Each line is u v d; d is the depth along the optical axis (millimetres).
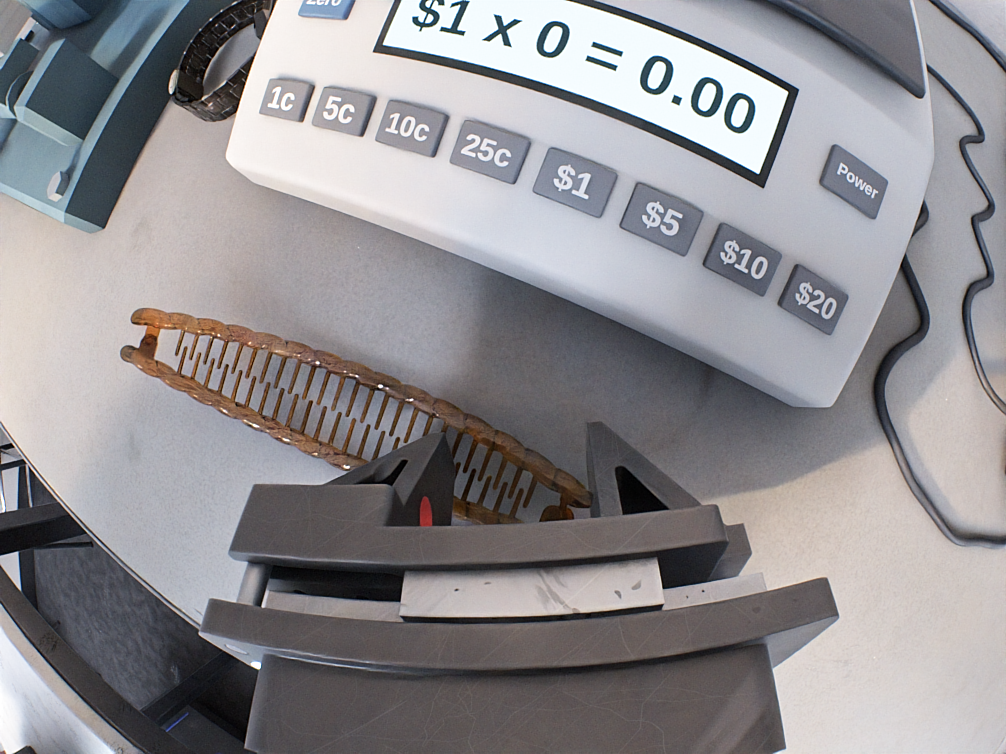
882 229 96
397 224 136
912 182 89
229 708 1060
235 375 154
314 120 120
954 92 137
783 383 118
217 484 153
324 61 115
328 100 117
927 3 143
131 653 1094
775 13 88
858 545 136
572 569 68
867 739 127
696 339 121
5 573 179
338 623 61
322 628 60
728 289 114
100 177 148
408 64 112
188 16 144
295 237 156
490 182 119
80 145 137
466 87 111
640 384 145
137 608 1098
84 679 158
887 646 131
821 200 99
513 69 106
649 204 109
